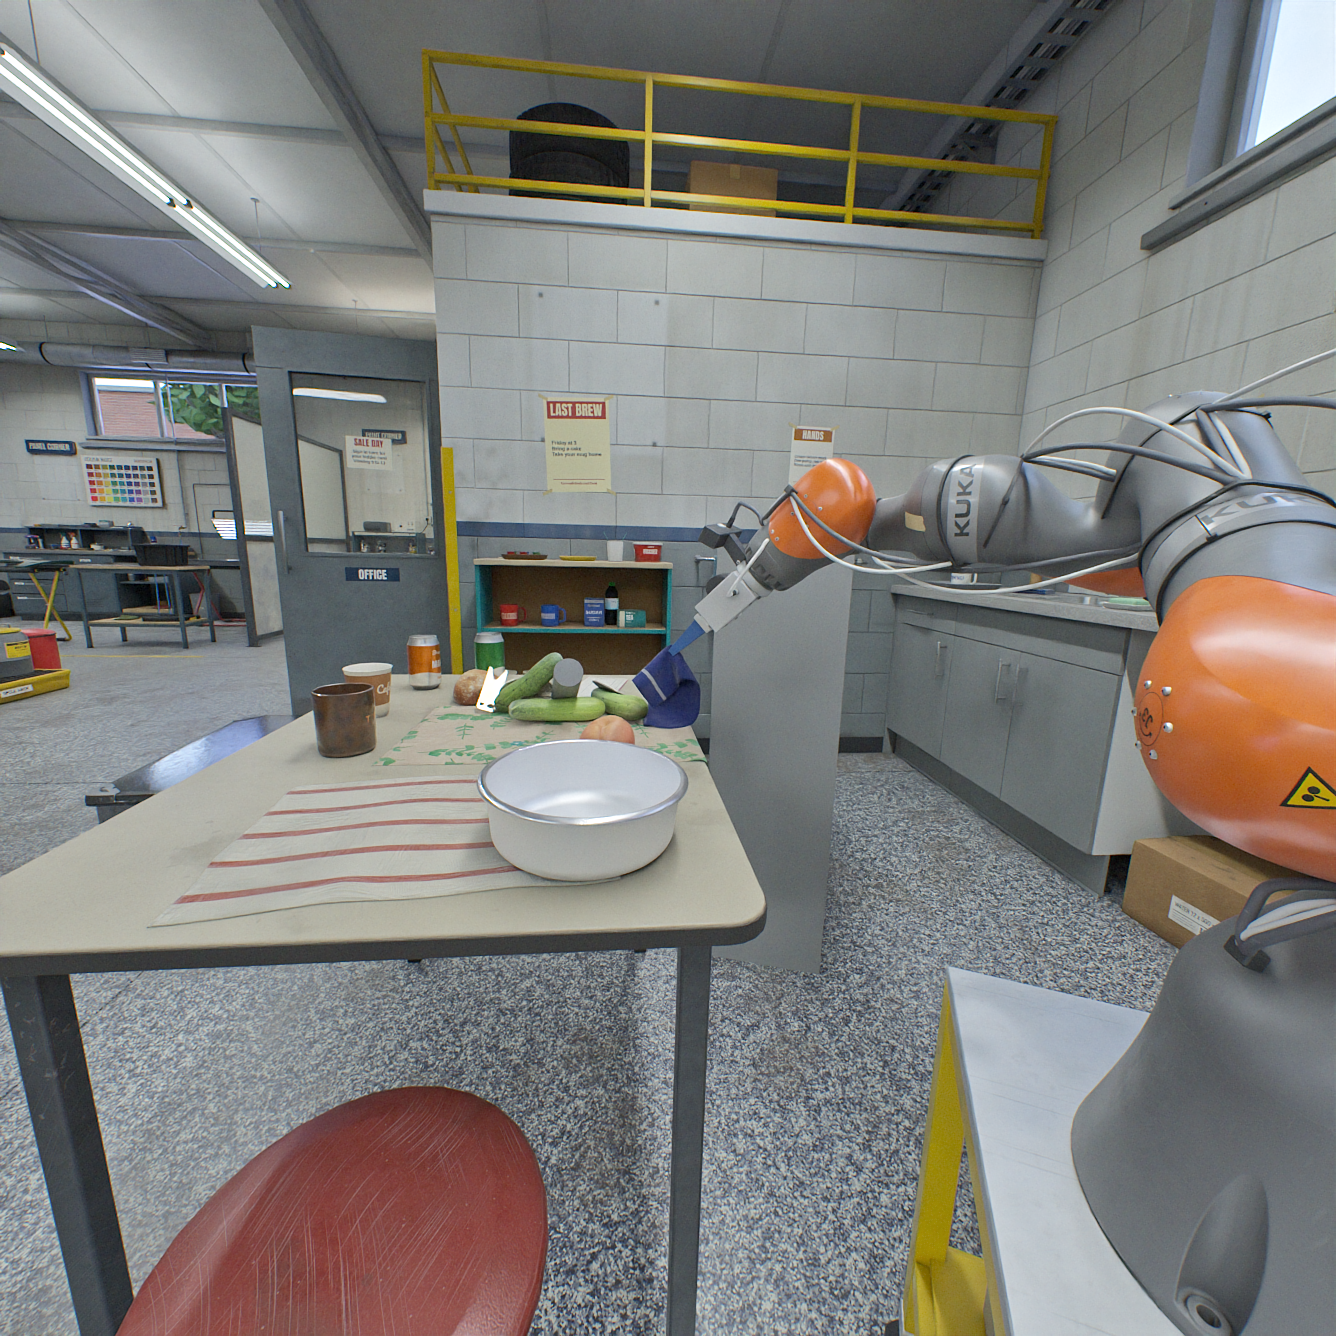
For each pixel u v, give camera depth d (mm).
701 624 948
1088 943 1613
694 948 541
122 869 546
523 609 2649
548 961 1492
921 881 1902
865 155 2580
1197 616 375
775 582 883
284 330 2701
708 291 2629
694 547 2847
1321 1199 316
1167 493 537
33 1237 878
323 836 615
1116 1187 401
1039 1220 407
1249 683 314
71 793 2409
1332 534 411
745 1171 996
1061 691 1899
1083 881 1887
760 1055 1227
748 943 1497
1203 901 1532
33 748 2913
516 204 2473
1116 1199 398
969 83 3271
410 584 3024
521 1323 453
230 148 3955
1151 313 2193
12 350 6934
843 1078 1178
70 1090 519
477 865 566
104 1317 559
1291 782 295
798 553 839
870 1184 980
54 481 7536
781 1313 810
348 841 606
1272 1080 333
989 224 2684
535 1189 545
